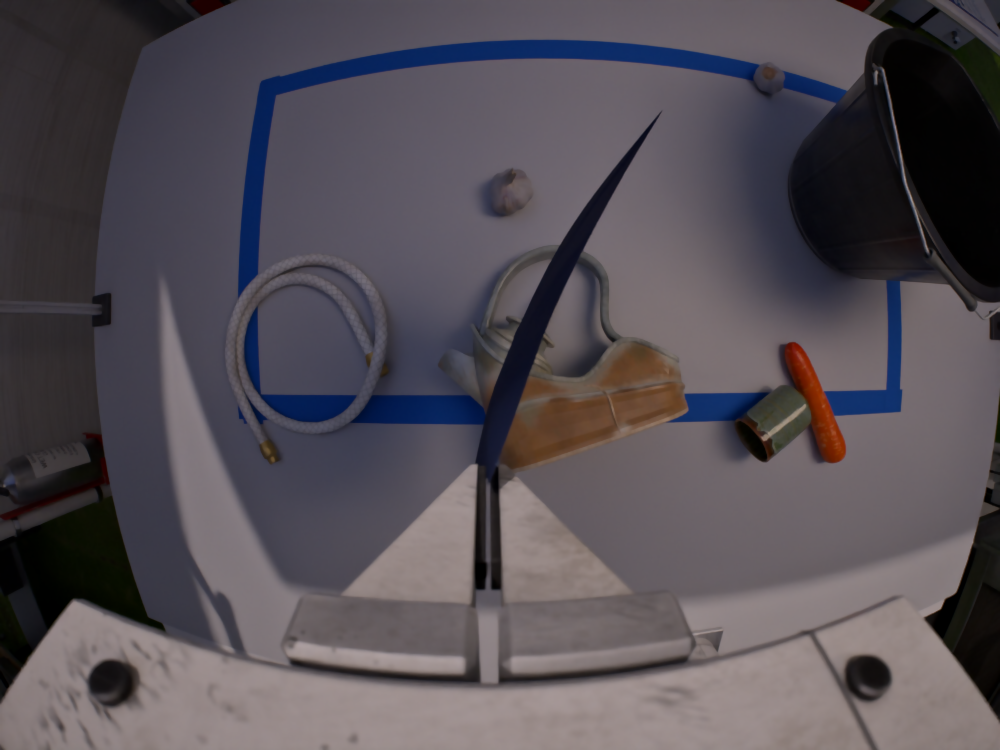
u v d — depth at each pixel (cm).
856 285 50.7
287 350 55.6
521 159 51.9
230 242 54.7
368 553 57.8
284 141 52.9
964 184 31.8
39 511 51.9
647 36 48.9
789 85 48.1
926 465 52.3
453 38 50.4
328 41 51.0
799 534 54.5
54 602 158.0
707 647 53.2
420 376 55.0
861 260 40.6
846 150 32.6
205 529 59.3
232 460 57.7
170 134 53.4
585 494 55.4
